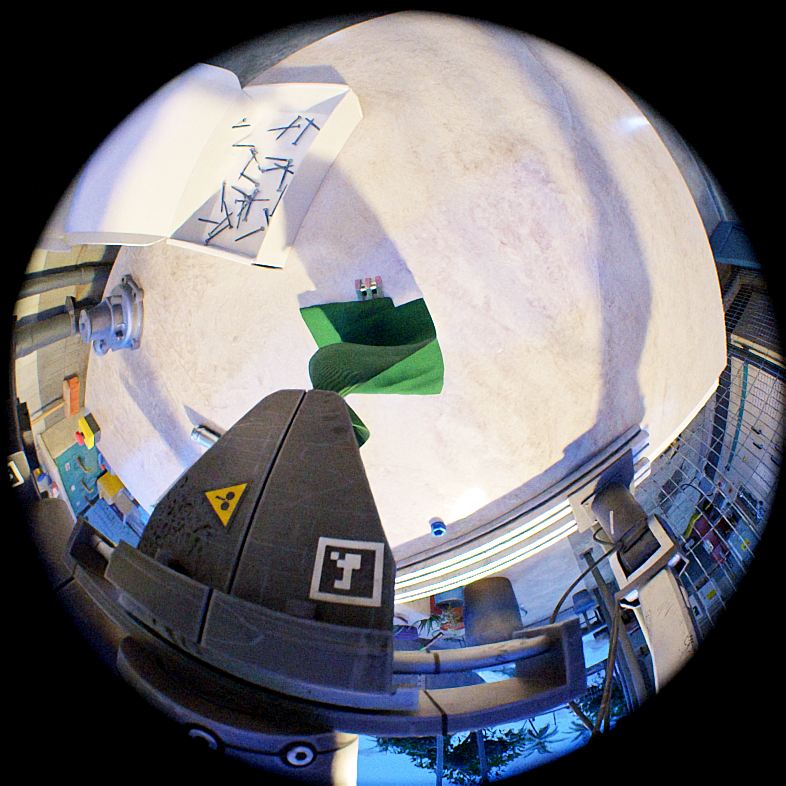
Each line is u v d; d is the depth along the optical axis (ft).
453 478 1.151
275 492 0.187
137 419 1.158
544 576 5.954
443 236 0.759
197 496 0.173
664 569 0.427
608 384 0.925
